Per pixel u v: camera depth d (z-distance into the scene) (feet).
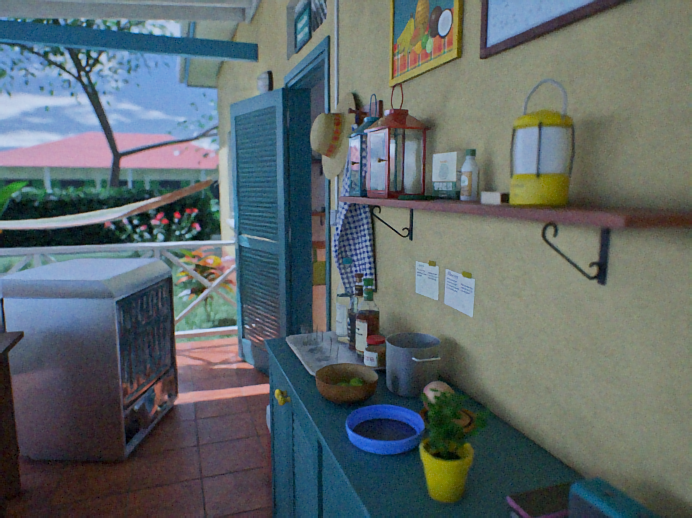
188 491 7.706
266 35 12.677
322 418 4.040
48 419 8.358
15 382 8.282
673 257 2.590
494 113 3.956
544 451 3.543
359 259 6.578
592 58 3.021
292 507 5.039
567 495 2.990
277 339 6.109
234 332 14.899
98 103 41.148
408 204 4.088
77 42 12.487
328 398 4.243
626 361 2.894
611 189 2.936
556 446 3.473
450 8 4.439
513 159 3.763
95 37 12.602
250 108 11.843
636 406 2.845
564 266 3.321
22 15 13.182
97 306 8.036
